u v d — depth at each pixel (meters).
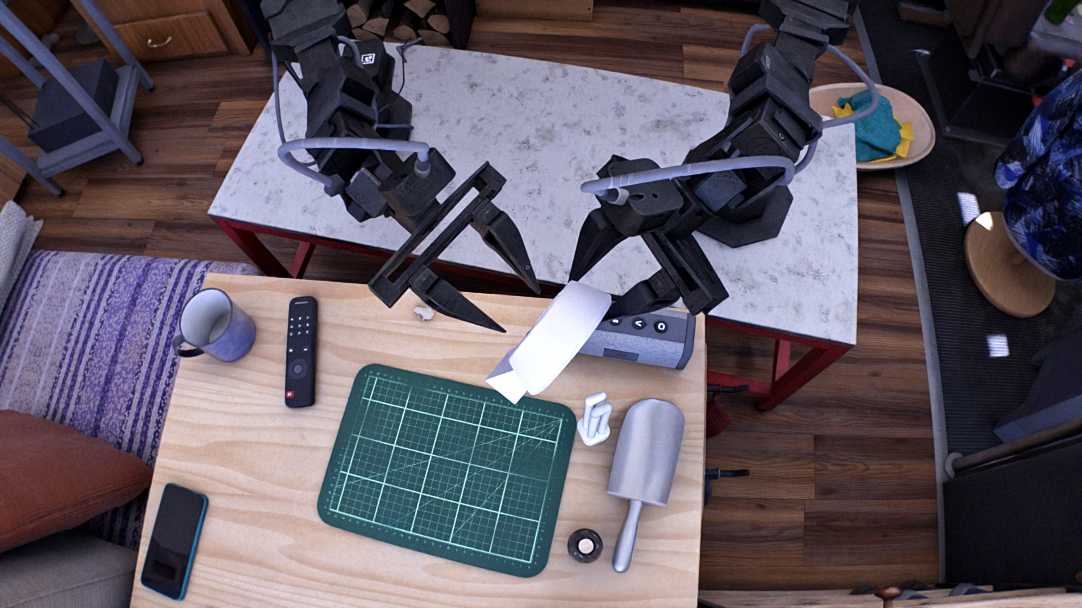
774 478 1.294
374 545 0.695
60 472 0.659
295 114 1.118
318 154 0.502
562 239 0.992
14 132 1.796
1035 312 1.416
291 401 0.753
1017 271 1.468
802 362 1.079
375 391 0.771
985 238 1.511
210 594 0.662
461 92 1.126
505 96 1.119
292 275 1.363
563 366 0.486
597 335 0.728
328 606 0.663
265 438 0.748
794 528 1.247
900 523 1.238
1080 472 0.818
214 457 0.736
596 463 0.735
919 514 1.243
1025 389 1.353
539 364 0.492
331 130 0.494
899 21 1.911
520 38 1.844
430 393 0.769
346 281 1.505
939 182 1.617
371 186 0.481
